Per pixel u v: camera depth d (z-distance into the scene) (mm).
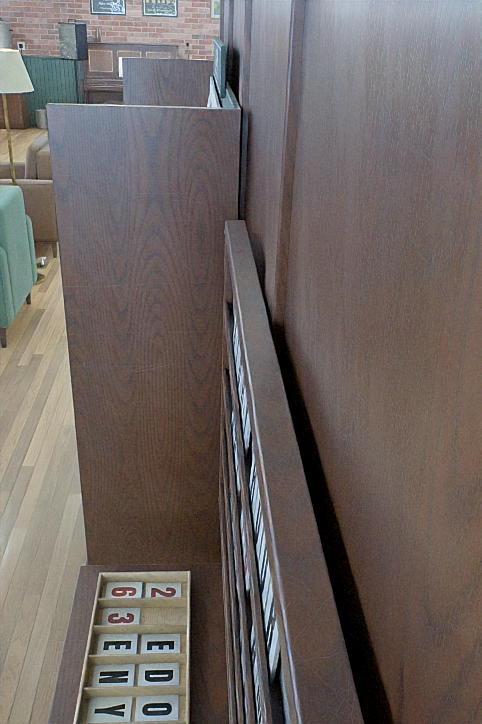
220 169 1157
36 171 5159
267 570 507
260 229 951
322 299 488
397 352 307
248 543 575
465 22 231
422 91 274
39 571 2388
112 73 10637
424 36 272
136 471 1433
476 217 221
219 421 1388
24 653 2083
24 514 2653
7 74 4172
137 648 1146
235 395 797
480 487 218
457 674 236
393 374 313
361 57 375
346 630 408
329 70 464
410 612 288
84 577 1292
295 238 620
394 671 310
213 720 1039
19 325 4219
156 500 1471
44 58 10815
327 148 471
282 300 686
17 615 2212
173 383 1342
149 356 1312
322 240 488
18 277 4001
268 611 491
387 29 324
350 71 402
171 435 1397
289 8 576
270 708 439
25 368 3721
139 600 1215
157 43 10725
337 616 351
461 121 234
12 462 2952
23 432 3162
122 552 1533
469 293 227
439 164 255
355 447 387
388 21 323
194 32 10799
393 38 315
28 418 3271
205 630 1190
